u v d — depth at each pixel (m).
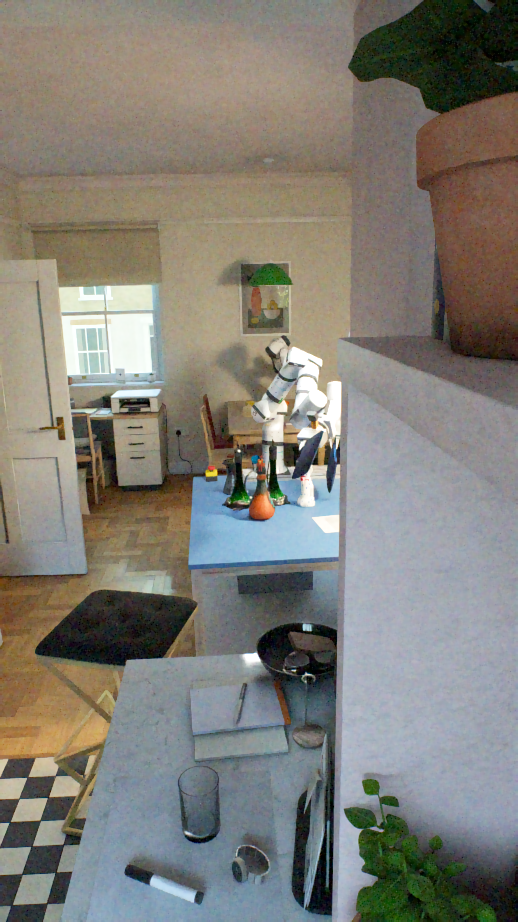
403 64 0.432
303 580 3.342
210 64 2.879
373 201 1.716
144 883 0.963
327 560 2.577
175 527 4.943
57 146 4.390
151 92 3.264
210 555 2.615
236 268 5.897
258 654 1.478
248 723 1.313
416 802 0.770
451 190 0.415
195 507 3.203
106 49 2.663
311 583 3.351
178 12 1.816
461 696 0.731
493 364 0.403
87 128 3.939
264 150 4.697
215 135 4.209
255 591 3.335
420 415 0.384
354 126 1.913
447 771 0.760
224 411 6.257
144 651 1.873
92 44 2.604
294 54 2.778
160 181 5.621
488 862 0.804
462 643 0.712
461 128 0.384
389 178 1.545
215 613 3.137
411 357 0.452
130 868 0.977
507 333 0.416
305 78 3.102
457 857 0.799
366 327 1.862
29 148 4.421
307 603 3.217
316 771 1.056
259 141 4.409
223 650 2.810
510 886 0.818
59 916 1.836
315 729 1.306
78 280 5.827
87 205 5.672
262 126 4.005
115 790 1.159
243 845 1.011
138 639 1.950
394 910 0.647
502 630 0.711
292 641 1.510
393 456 0.647
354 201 1.958
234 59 2.823
